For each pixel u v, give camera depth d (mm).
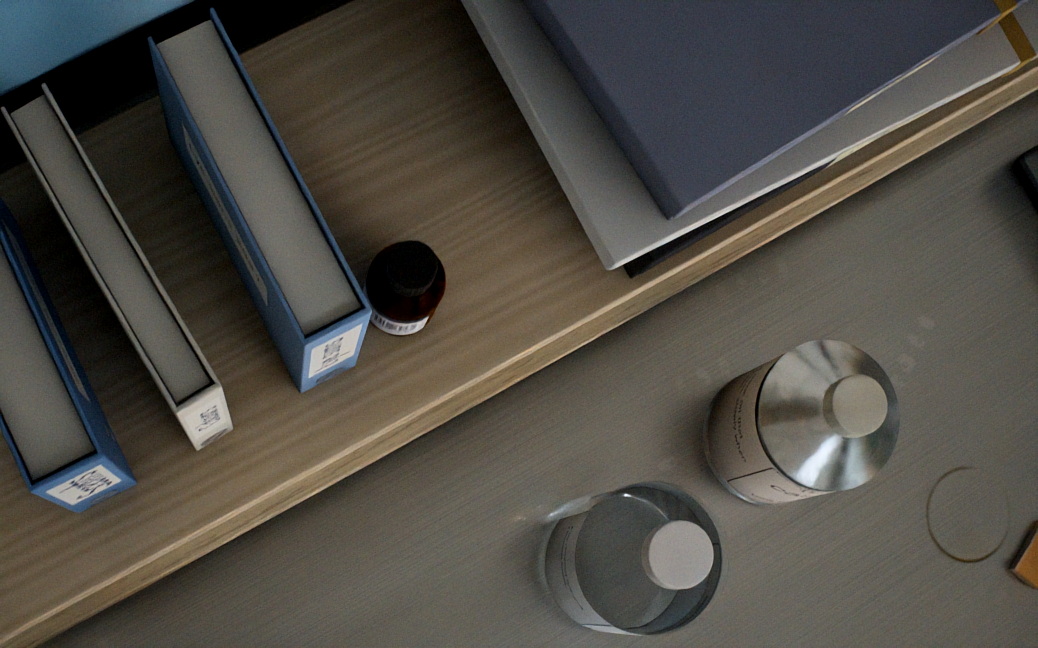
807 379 956
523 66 687
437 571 1047
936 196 1168
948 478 1121
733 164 661
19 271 574
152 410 704
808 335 1126
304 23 755
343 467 952
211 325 717
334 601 1032
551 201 756
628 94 660
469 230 746
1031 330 1158
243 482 704
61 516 687
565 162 681
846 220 1150
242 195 597
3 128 715
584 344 1004
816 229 1145
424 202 746
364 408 720
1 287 575
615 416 1090
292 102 746
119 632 1004
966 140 1182
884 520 1106
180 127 645
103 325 708
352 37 758
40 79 723
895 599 1095
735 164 661
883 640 1087
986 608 1105
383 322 703
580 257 753
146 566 920
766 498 1057
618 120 664
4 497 684
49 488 570
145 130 731
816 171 747
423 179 748
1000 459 1131
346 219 738
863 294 1140
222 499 701
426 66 761
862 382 925
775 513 1094
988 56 729
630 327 1105
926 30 692
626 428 1089
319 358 637
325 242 599
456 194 749
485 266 744
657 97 662
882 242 1152
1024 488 1129
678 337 1110
